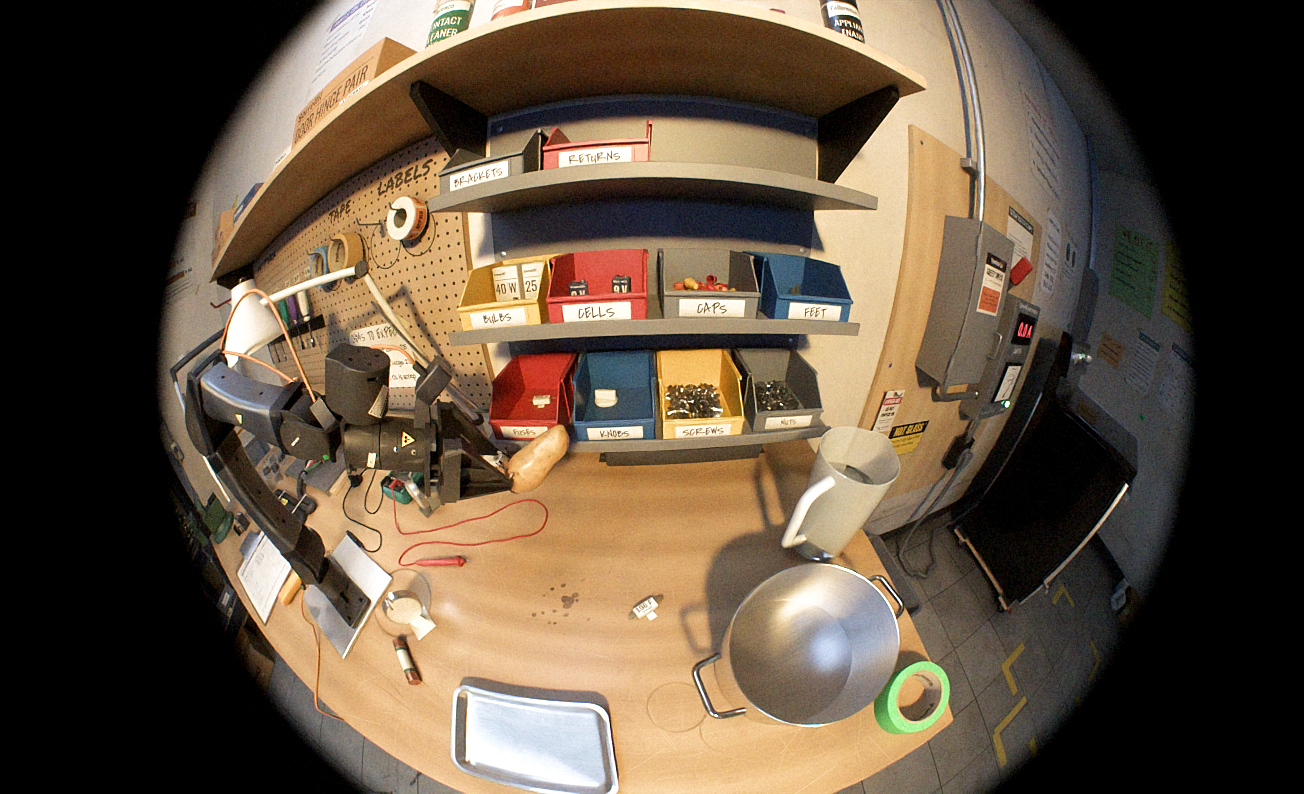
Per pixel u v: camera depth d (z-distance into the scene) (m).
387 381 0.202
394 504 0.391
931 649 0.614
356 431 0.181
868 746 0.109
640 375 0.591
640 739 0.168
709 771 0.126
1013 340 0.552
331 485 0.374
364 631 0.167
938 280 0.544
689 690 0.233
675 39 0.203
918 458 0.879
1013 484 0.738
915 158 0.408
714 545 0.442
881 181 0.457
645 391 0.587
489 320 0.345
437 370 0.239
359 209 0.331
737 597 0.357
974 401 0.705
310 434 0.136
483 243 0.459
